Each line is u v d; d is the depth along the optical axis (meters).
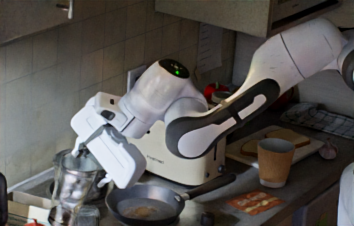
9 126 2.599
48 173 2.775
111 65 2.910
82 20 2.741
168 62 2.144
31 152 2.704
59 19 2.170
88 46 2.794
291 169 2.908
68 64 2.740
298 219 2.840
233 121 2.106
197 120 2.095
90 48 2.805
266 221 2.602
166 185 2.757
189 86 2.158
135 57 3.002
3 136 2.589
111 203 2.569
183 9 2.964
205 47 3.326
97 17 2.794
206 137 2.104
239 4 2.853
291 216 2.815
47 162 2.775
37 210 2.407
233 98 2.097
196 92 2.177
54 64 2.689
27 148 2.685
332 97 3.340
